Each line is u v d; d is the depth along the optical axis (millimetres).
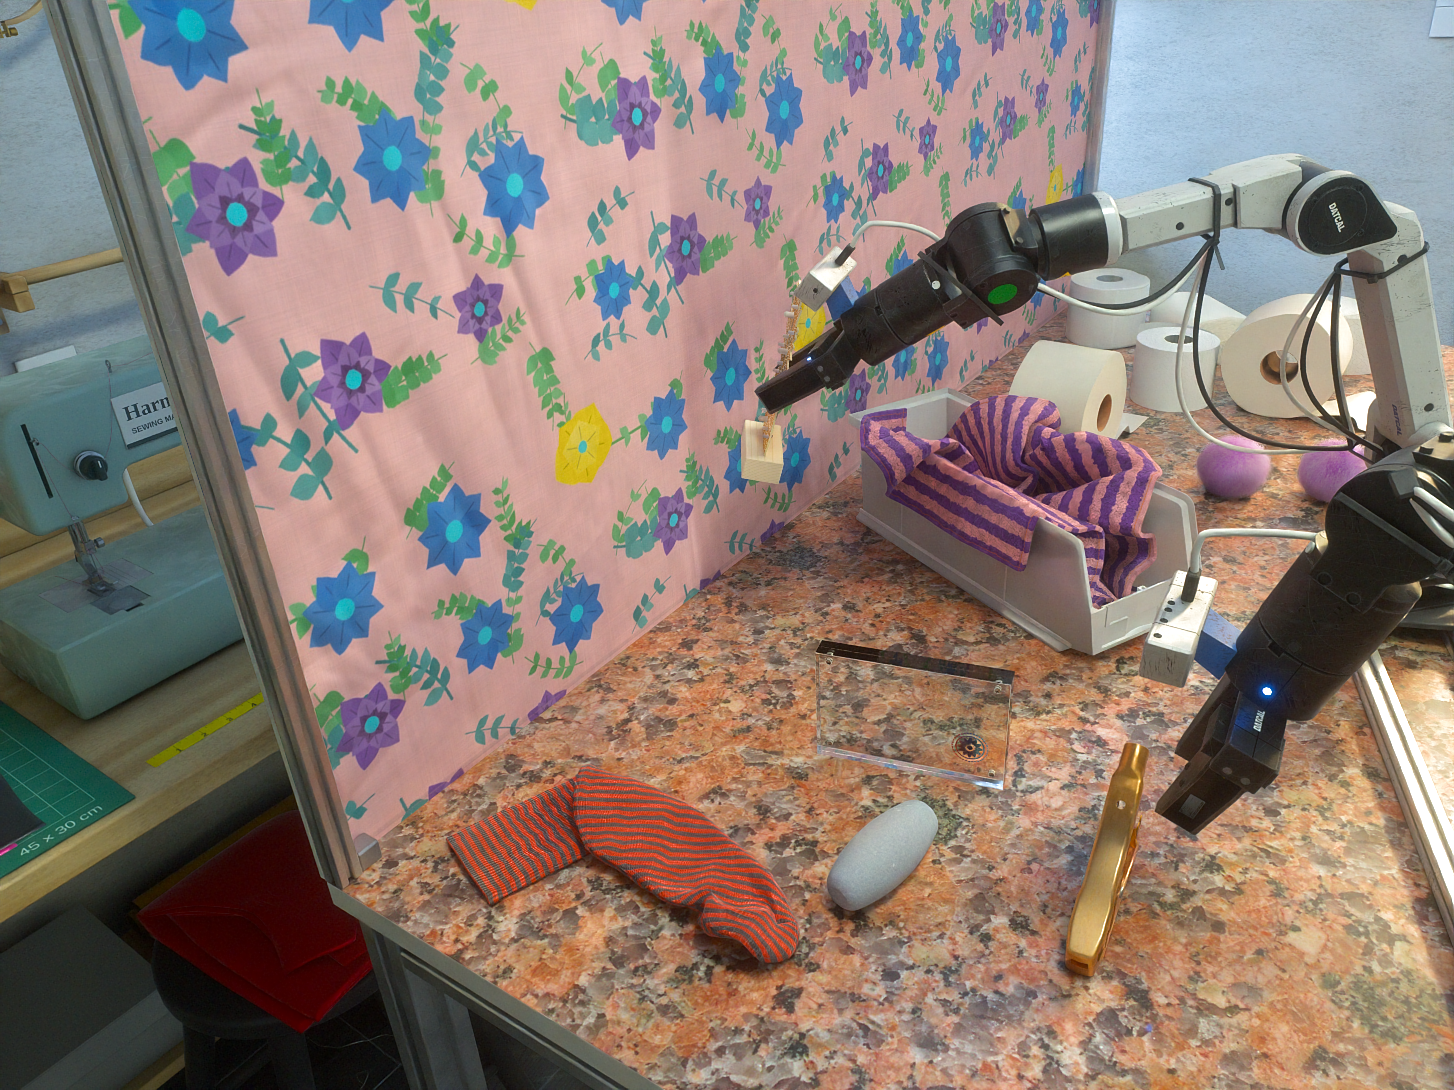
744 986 729
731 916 739
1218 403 1530
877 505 1254
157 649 1064
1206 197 854
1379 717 900
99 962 1411
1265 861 798
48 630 1019
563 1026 710
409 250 761
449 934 781
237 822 1731
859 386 1361
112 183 586
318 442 737
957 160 1439
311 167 686
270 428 705
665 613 1127
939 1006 707
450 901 808
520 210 836
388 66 714
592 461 975
